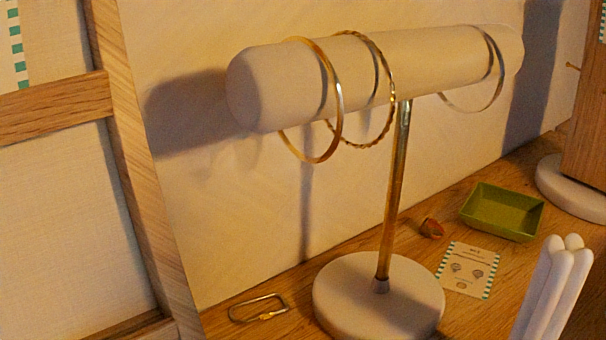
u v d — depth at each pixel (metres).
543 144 0.699
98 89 0.177
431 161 0.525
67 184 0.189
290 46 0.230
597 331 0.343
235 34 0.303
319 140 0.393
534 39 0.603
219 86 0.310
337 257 0.442
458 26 0.310
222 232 0.360
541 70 0.655
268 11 0.312
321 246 0.449
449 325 0.363
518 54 0.332
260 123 0.225
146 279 0.213
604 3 0.435
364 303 0.362
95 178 0.197
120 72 0.187
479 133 0.581
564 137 0.731
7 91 0.168
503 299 0.389
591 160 0.510
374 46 0.247
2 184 0.171
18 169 0.175
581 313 0.365
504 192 0.525
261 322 0.364
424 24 0.427
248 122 0.230
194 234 0.343
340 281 0.386
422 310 0.356
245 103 0.228
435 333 0.355
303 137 0.379
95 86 0.175
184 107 0.299
